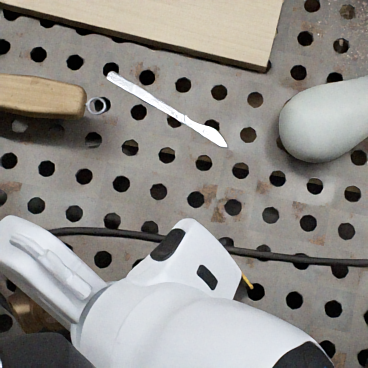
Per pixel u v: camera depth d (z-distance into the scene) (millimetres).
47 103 659
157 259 476
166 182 722
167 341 388
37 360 320
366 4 766
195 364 363
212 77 747
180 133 733
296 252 709
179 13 740
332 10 764
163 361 382
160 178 723
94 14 739
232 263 512
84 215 714
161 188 842
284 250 709
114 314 442
